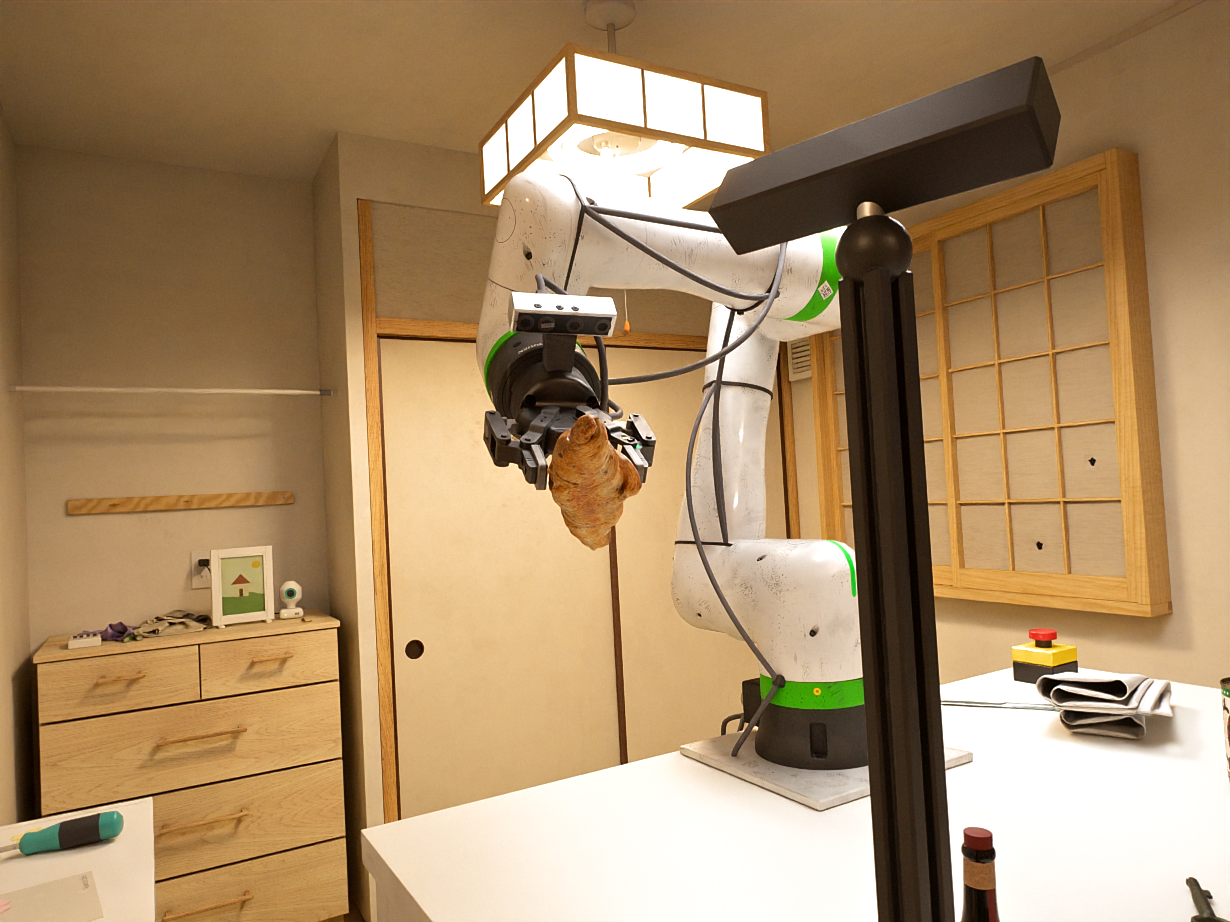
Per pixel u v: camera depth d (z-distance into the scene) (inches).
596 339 30.52
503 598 108.42
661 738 117.69
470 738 105.21
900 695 11.53
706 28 81.69
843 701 37.08
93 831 37.30
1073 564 90.37
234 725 91.23
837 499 121.31
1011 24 83.92
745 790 35.78
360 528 98.25
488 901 27.06
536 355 29.45
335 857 95.60
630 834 31.79
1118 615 88.88
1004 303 96.64
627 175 88.57
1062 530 90.73
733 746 40.62
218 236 108.71
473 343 108.33
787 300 38.28
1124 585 84.67
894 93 97.54
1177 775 34.85
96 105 90.41
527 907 26.53
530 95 70.42
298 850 93.71
